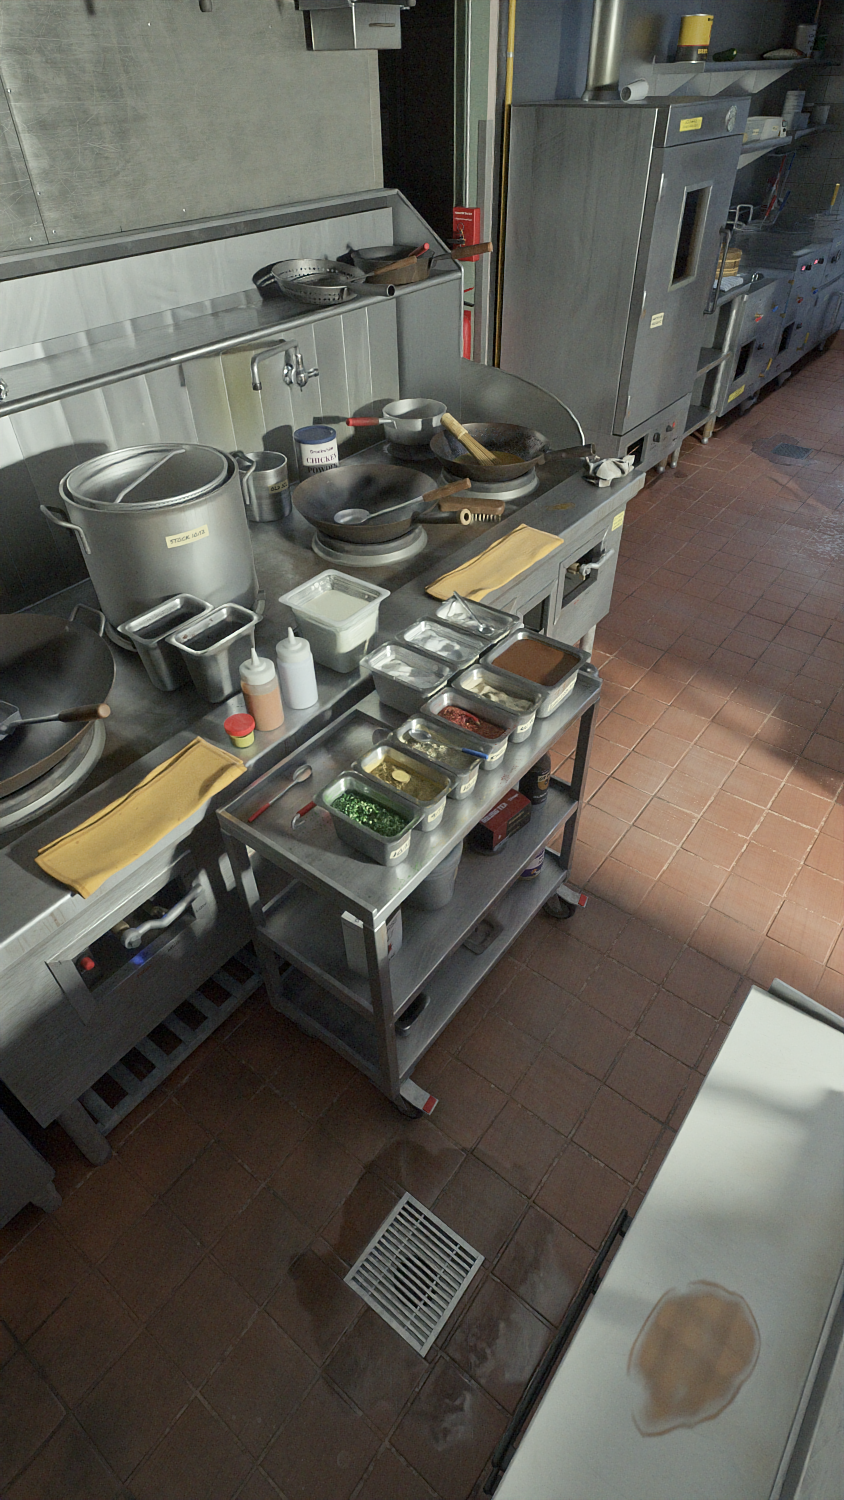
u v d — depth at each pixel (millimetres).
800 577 3504
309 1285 1500
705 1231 732
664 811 2429
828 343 6202
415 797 1295
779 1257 715
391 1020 1432
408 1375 1395
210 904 1559
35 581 1965
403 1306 1550
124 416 1978
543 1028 1891
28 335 1723
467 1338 1433
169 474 1811
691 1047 1847
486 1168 1655
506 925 1891
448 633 1602
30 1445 1332
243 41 1898
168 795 1339
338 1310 1469
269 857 1323
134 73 1735
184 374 2064
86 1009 1381
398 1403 1366
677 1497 597
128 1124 1736
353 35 1938
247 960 1924
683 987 1967
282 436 2422
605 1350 666
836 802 2445
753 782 2519
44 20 1566
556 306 3499
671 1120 1720
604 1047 1851
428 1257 1613
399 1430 1338
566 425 2458
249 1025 1910
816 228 5331
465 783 1348
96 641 1527
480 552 2010
